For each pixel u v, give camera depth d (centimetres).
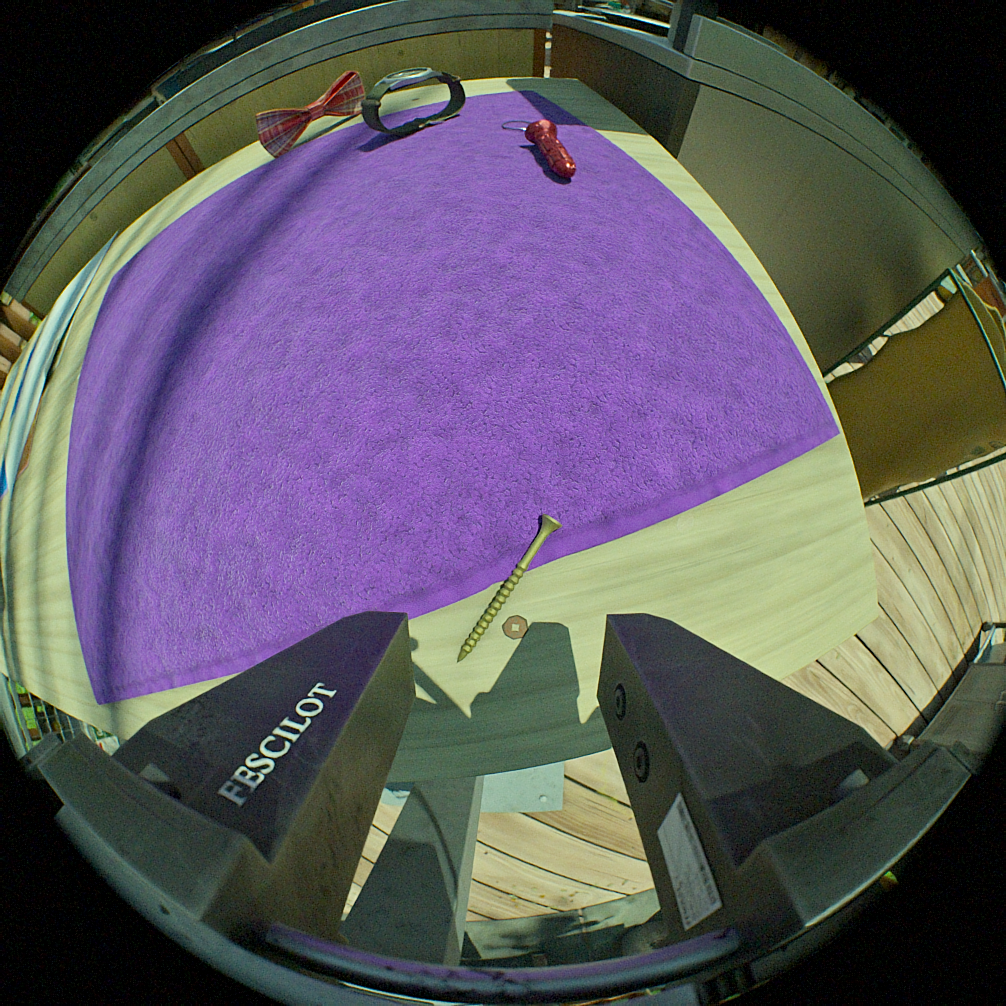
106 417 15.9
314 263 17.1
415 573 14.0
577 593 14.3
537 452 14.8
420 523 14.3
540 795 79.0
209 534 14.4
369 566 14.1
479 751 13.1
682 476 14.6
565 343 15.7
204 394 15.7
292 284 16.8
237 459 15.0
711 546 14.5
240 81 15.9
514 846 76.7
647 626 8.3
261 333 16.3
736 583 14.2
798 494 14.8
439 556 14.1
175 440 15.3
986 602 78.6
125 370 16.6
